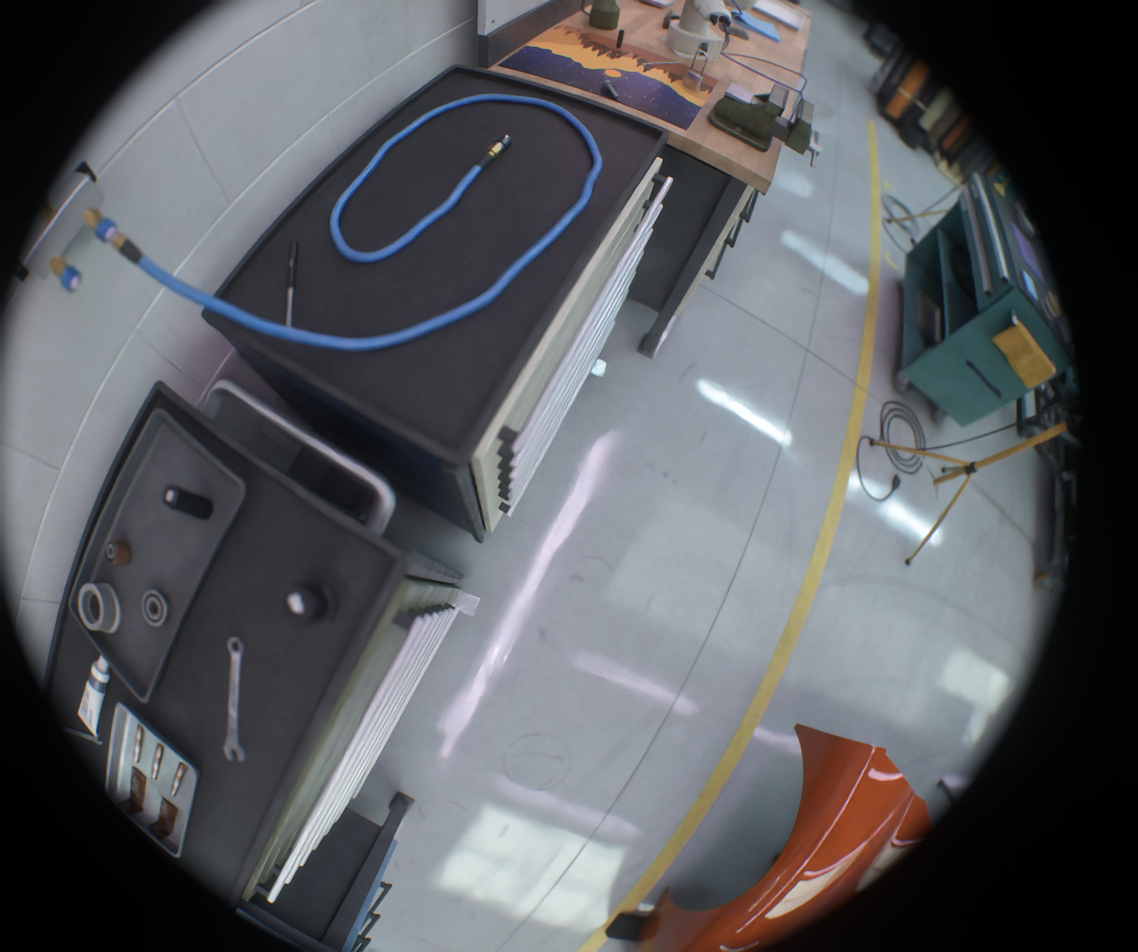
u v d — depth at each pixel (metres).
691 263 1.215
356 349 0.579
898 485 1.619
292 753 0.451
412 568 0.629
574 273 0.625
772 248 1.905
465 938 1.060
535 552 1.493
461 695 1.356
